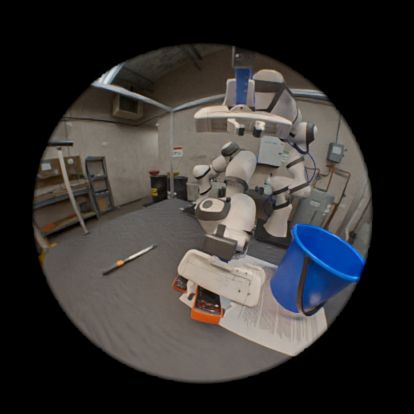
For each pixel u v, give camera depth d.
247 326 0.235
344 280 0.127
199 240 0.635
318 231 0.308
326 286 0.158
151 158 3.443
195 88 1.462
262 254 0.536
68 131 1.158
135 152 2.838
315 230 0.315
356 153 0.699
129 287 0.325
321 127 0.867
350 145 0.717
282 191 0.544
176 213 0.942
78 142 1.428
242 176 0.370
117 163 2.468
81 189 1.512
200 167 0.724
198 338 0.209
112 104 1.666
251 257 0.518
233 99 0.180
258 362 0.139
